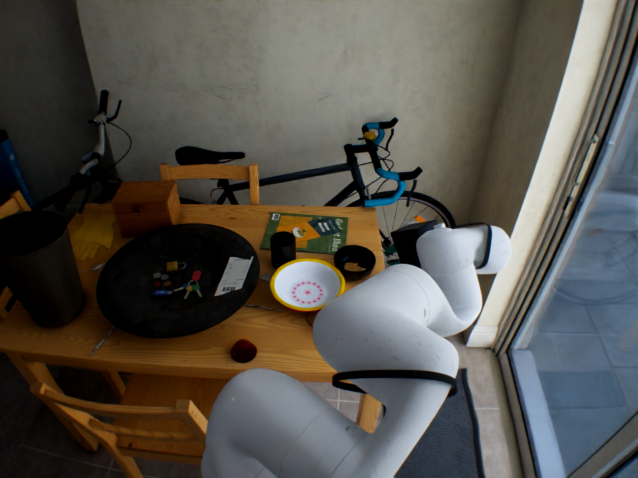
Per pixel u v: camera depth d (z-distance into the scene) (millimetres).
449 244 590
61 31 1964
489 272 630
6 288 1400
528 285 1671
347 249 1376
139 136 2072
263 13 1659
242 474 388
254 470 395
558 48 1230
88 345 1116
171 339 1144
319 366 1085
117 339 1137
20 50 2034
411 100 1837
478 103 1811
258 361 1095
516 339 1774
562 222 1434
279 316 1216
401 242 804
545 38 1322
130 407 833
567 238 1438
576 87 1214
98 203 1658
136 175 2224
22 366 1180
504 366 1860
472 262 608
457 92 1791
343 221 1561
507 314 1839
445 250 590
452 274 592
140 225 1456
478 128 1884
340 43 1711
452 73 1741
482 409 1751
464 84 1765
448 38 1651
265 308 1233
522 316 1720
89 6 1671
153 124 2024
